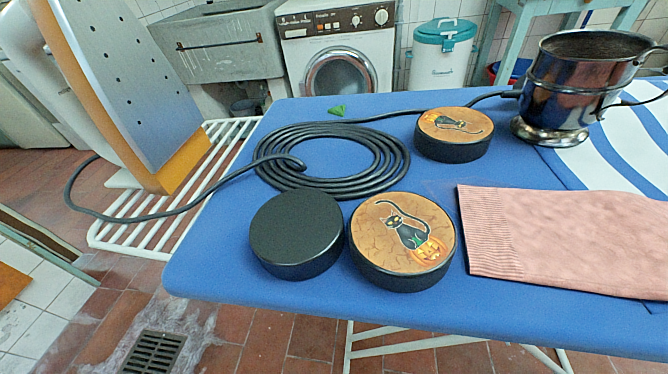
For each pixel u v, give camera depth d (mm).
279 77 1501
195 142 350
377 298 172
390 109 351
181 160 326
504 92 298
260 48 1396
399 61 1837
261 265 203
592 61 194
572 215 189
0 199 1934
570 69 205
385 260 164
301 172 280
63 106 291
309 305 178
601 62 192
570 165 232
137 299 1170
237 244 222
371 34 1264
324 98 405
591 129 263
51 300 1071
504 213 199
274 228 196
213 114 1839
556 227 184
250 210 249
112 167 2041
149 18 1489
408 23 1706
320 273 188
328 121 340
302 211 204
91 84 222
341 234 189
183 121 317
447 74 1512
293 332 977
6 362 945
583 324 146
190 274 207
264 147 316
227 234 231
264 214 208
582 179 219
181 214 285
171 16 1569
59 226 1614
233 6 1731
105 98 228
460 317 158
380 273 162
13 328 961
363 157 284
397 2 1636
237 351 957
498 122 295
